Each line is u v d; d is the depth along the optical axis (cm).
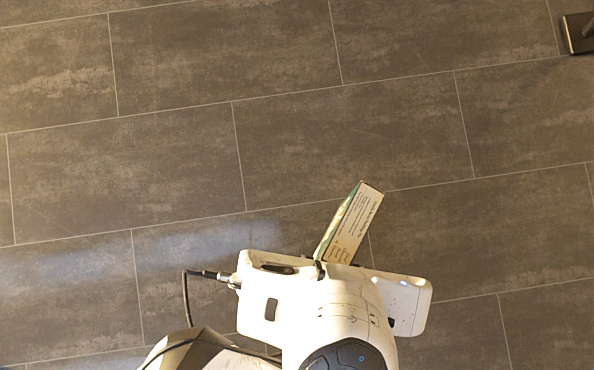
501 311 91.8
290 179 94.7
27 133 95.5
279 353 64.3
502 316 91.7
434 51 98.2
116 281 92.1
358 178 94.8
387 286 65.9
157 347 54.0
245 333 61.8
